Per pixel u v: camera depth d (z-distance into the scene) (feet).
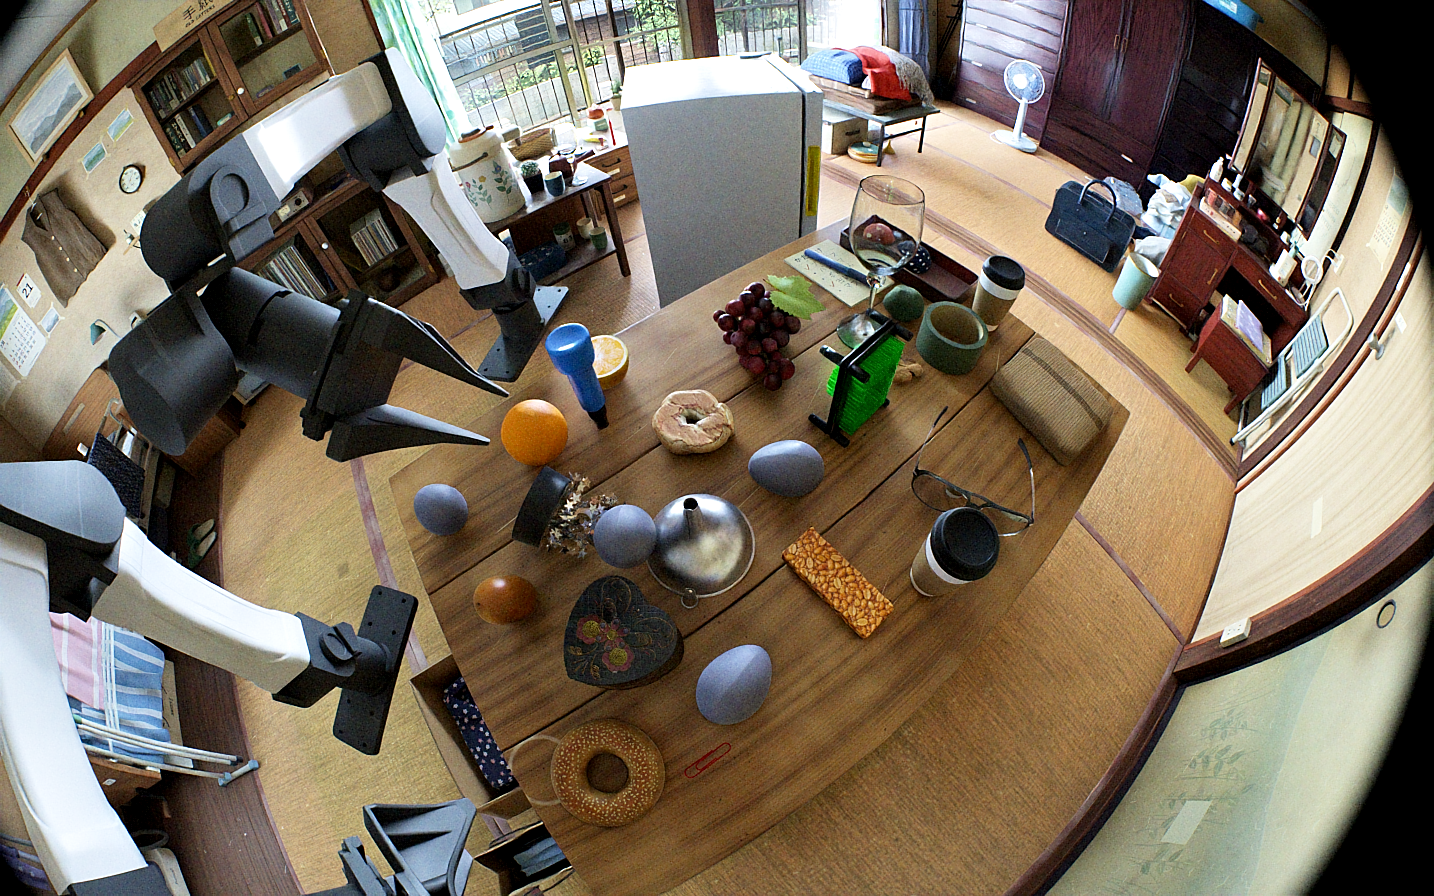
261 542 4.618
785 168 3.262
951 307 1.836
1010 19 6.313
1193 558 2.878
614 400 1.980
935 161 7.419
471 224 1.573
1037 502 1.455
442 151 1.275
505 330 2.173
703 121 2.932
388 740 3.264
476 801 2.453
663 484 1.734
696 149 3.129
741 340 1.777
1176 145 4.626
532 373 5.383
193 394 0.507
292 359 0.666
